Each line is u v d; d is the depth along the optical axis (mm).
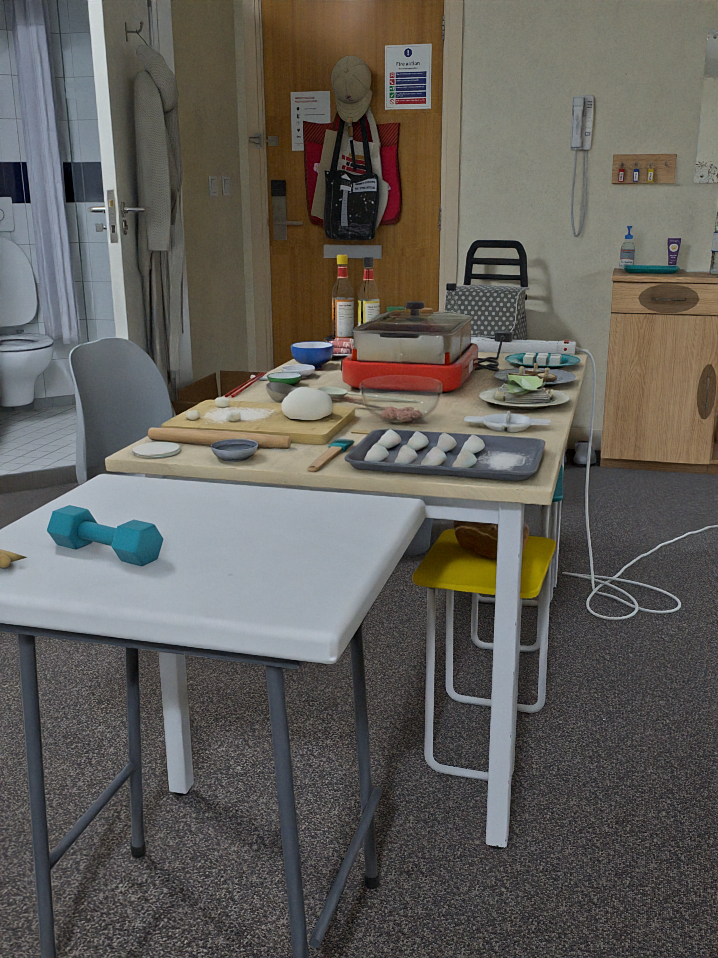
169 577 1263
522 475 1577
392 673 2480
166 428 1836
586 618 2784
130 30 3392
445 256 4432
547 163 4214
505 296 4061
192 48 4005
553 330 4417
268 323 4760
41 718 2281
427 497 1660
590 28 4016
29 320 4870
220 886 1734
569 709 2306
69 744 2175
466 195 4343
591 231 4248
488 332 4111
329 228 4418
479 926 1637
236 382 4167
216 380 4180
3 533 1425
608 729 2221
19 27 4384
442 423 1971
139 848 1803
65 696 2378
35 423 4808
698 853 1811
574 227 4220
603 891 1716
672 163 4057
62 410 5081
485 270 4418
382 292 4575
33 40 4351
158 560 1320
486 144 4257
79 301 5042
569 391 2262
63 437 4525
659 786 2011
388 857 1805
